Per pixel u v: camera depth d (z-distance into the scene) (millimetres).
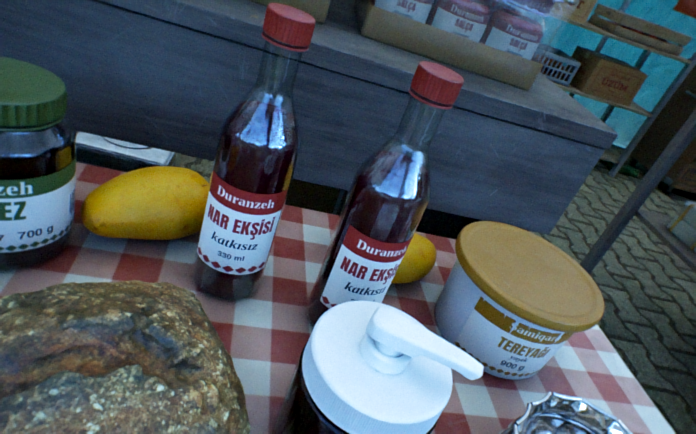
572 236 2579
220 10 474
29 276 379
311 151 564
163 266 431
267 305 432
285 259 491
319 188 1365
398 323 284
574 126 585
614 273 2397
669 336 2078
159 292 309
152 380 252
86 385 233
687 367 1940
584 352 528
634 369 1815
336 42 521
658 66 4018
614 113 4216
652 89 4134
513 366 440
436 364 305
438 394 286
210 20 469
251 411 346
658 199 3571
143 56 484
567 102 655
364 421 263
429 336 284
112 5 458
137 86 499
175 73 497
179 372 272
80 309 264
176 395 258
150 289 307
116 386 241
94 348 254
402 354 293
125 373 245
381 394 272
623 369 526
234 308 418
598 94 3320
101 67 485
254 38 483
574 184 639
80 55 477
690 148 3535
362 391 270
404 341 278
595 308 432
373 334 282
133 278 409
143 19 465
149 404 247
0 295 359
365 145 569
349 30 586
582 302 435
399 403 271
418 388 284
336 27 577
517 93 603
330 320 305
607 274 2355
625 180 3695
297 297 453
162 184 426
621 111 4203
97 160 1253
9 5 449
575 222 2744
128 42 475
